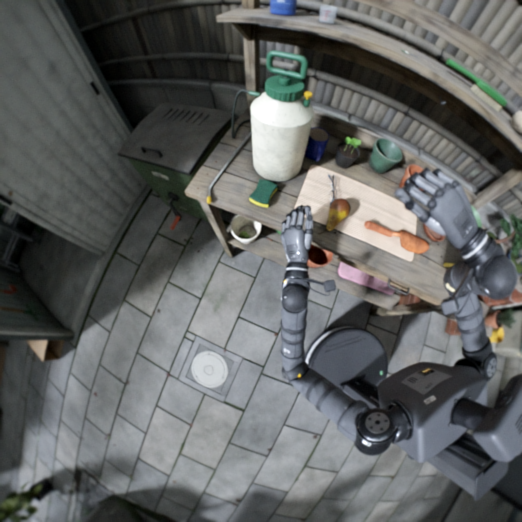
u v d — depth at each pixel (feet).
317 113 2.399
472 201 2.255
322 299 4.788
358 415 1.396
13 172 1.746
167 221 5.244
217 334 4.511
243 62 2.514
